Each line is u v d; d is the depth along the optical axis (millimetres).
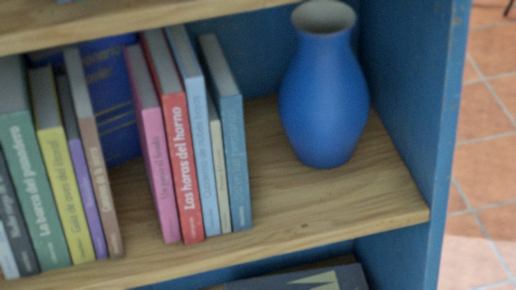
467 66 2744
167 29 1070
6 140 998
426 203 1208
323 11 1161
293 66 1165
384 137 1294
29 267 1129
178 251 1162
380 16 1221
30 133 1000
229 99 1036
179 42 1057
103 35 901
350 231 1187
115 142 1243
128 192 1234
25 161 1024
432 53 1072
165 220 1142
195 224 1148
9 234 1085
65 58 1072
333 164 1243
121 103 1209
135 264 1149
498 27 2872
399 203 1208
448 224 2321
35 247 1113
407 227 1312
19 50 887
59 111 1040
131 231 1187
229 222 1169
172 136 1045
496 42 2820
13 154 1013
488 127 2560
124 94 1203
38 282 1134
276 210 1205
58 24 883
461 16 996
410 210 1199
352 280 1525
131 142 1257
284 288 1517
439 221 1213
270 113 1335
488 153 2490
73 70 1056
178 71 1053
